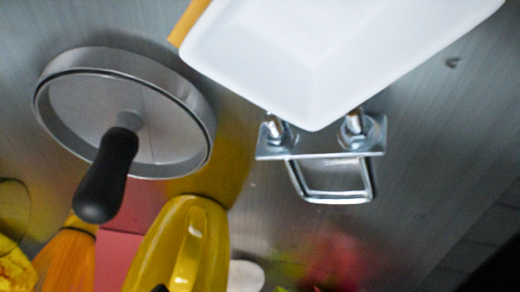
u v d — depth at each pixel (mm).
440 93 298
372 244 474
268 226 483
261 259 553
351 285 566
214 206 453
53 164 455
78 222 455
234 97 333
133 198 484
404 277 521
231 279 528
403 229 439
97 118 369
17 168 473
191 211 427
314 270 551
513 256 2105
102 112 362
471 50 269
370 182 353
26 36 322
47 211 544
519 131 314
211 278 411
